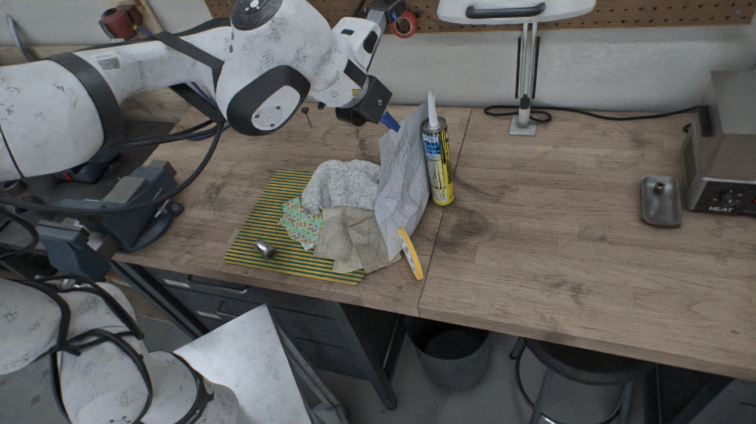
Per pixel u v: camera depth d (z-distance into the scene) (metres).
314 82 0.596
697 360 0.743
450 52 1.143
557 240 0.926
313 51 0.554
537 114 1.177
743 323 0.759
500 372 1.665
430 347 1.771
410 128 0.866
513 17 0.498
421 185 0.988
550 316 0.827
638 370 1.027
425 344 1.761
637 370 1.027
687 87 1.039
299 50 0.542
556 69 1.096
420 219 1.029
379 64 1.233
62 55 0.492
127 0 1.293
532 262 0.905
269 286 1.028
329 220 1.028
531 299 0.855
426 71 1.206
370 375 1.414
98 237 1.072
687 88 1.041
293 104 0.580
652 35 0.975
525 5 0.521
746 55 0.953
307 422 0.907
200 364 1.035
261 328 1.065
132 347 0.671
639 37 0.986
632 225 0.915
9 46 1.620
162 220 1.161
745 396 0.845
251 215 1.133
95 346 0.650
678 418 1.067
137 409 0.636
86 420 0.603
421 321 1.659
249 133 0.591
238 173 1.254
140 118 1.704
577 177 1.020
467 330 1.764
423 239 0.991
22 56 1.625
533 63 1.026
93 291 0.709
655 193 0.952
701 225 0.887
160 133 1.637
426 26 1.082
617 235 0.907
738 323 0.760
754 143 0.757
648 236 0.893
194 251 1.098
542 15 0.522
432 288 0.910
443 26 1.070
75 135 0.468
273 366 0.998
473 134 1.175
